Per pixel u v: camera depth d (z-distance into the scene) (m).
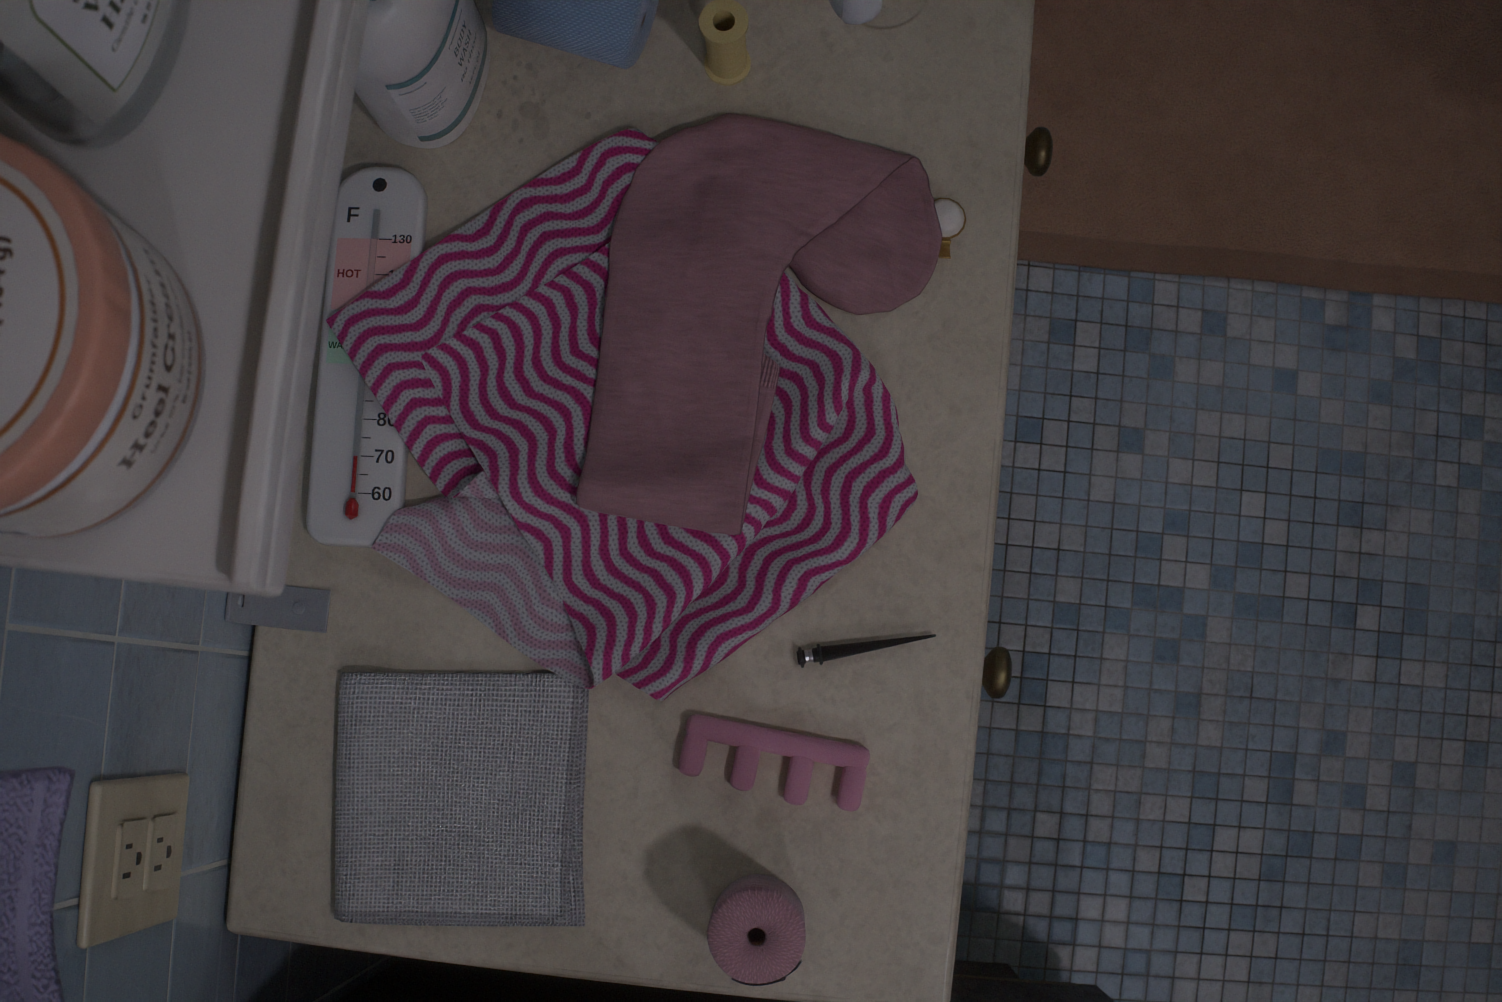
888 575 0.886
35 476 0.401
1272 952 1.658
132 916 0.727
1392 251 1.722
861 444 0.879
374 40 0.777
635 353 0.885
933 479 0.891
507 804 0.868
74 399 0.393
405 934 0.868
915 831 0.872
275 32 0.490
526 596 0.883
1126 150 1.736
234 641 0.865
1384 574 1.697
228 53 0.489
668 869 0.871
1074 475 1.709
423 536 0.879
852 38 0.917
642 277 0.891
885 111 0.912
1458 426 1.713
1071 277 1.730
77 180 0.486
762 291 0.883
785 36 0.917
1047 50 1.745
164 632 0.762
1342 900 1.663
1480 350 1.721
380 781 0.865
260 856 0.872
